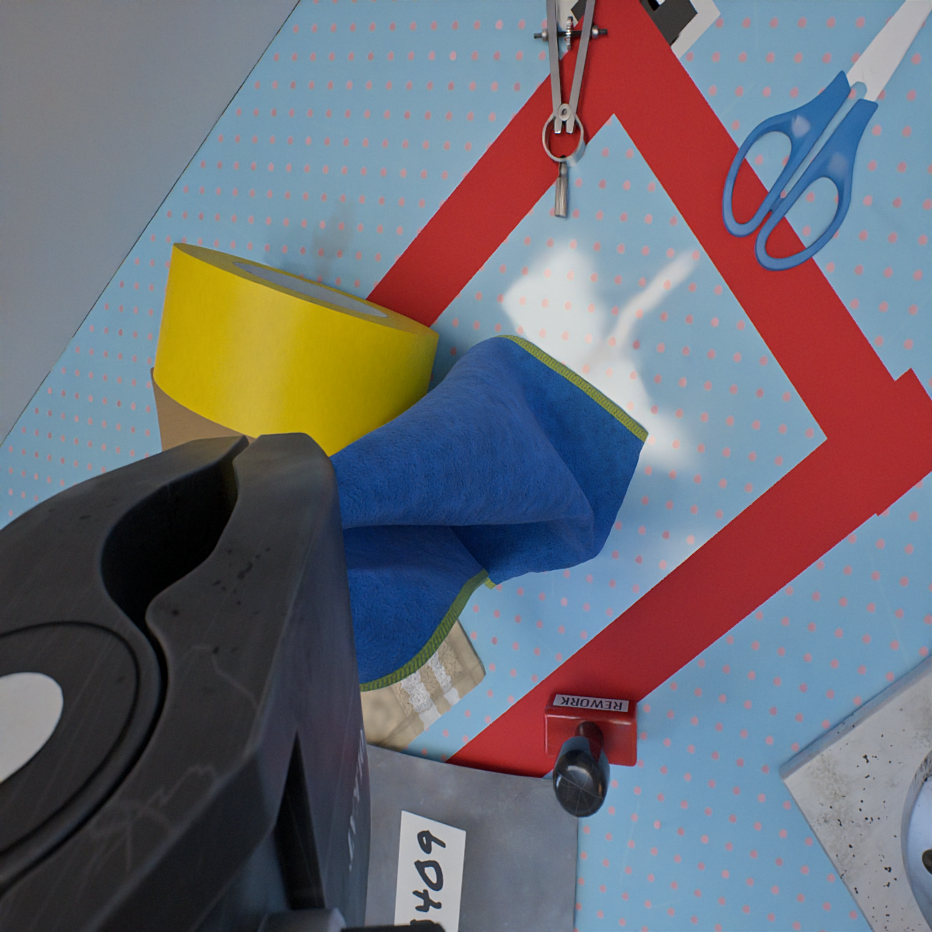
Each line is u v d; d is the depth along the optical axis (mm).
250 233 412
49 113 327
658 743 360
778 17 316
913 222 306
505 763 388
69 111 334
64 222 383
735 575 342
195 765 78
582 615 368
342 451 216
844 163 307
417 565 260
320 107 391
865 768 321
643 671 360
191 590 105
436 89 369
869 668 326
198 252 303
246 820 80
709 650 349
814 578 331
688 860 360
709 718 351
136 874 68
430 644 224
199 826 74
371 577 217
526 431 292
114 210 404
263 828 83
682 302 339
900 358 312
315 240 399
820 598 331
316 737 110
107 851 70
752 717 345
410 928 91
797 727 338
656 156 337
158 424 444
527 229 360
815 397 324
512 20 354
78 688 89
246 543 115
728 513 341
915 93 302
